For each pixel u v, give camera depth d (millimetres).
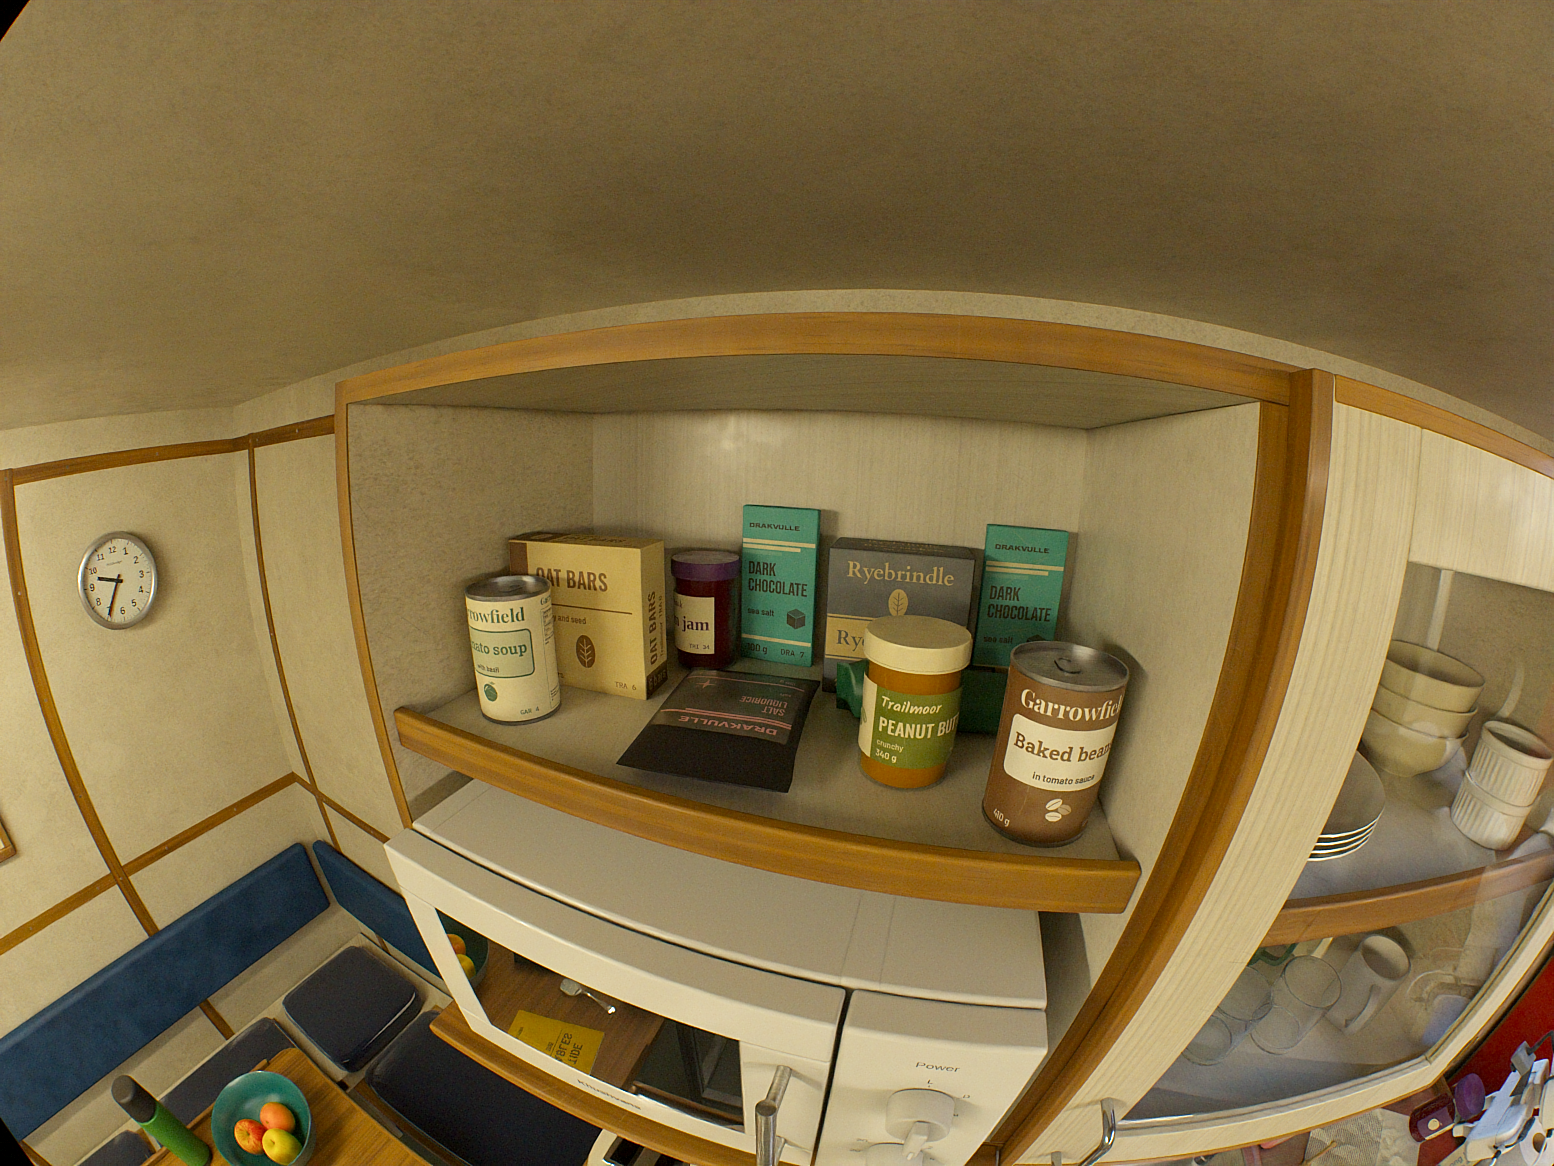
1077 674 288
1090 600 430
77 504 512
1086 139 190
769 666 563
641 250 401
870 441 531
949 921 300
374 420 329
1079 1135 255
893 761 347
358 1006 964
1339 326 305
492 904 286
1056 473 489
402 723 365
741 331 221
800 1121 263
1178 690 240
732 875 341
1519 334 141
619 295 536
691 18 134
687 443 582
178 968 595
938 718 338
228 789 919
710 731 380
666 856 355
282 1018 843
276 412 831
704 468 583
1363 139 101
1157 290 374
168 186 118
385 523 353
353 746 959
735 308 548
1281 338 392
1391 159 100
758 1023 241
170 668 780
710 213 331
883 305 509
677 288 520
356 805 1028
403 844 319
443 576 418
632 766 350
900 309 506
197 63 62
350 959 1111
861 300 514
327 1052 782
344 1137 467
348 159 178
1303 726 171
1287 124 120
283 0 61
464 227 306
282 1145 346
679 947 278
